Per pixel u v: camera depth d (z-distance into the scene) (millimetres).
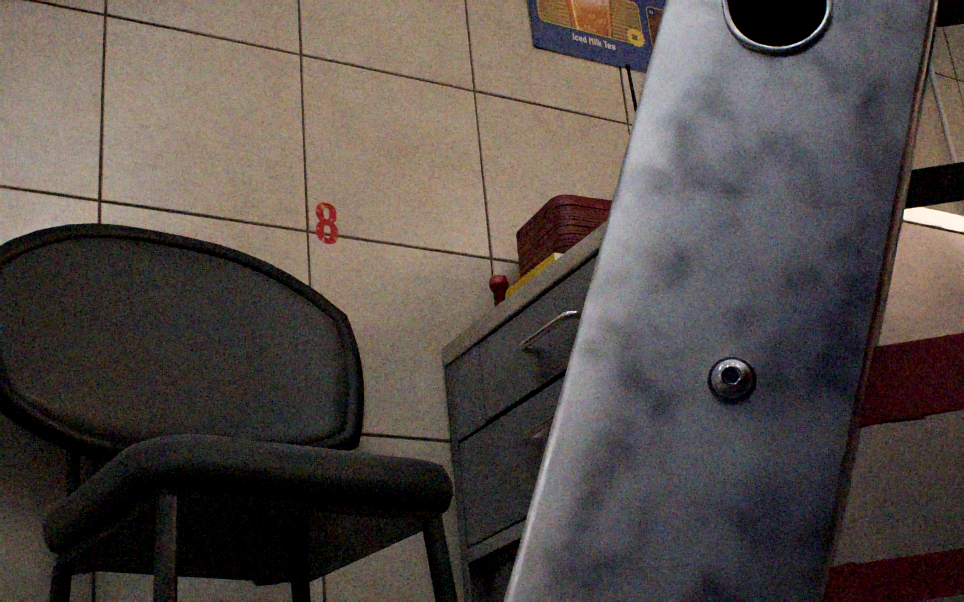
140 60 2021
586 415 427
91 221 1887
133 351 1763
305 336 1907
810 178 441
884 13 458
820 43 458
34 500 1706
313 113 2136
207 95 2055
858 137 443
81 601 1687
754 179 445
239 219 2002
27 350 1652
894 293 1679
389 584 1898
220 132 2041
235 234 1989
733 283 433
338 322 1936
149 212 1935
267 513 1421
